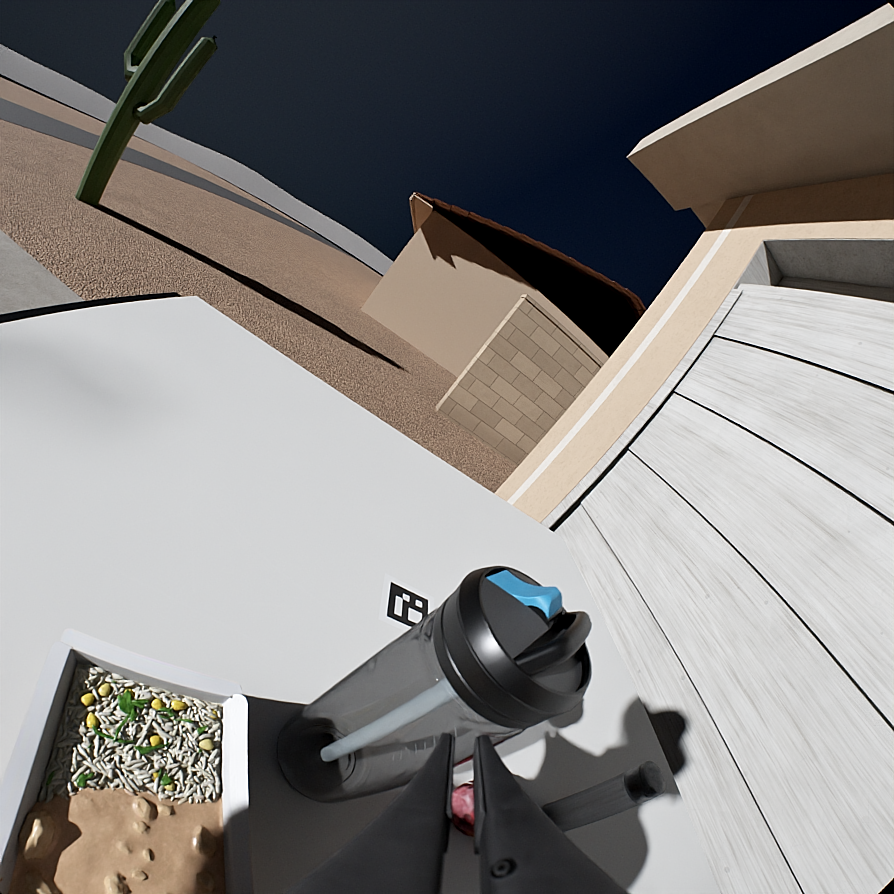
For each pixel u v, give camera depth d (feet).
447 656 0.394
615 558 3.213
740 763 1.135
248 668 0.751
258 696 0.703
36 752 0.208
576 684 0.397
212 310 2.347
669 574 2.548
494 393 14.889
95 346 1.162
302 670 0.853
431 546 1.844
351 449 2.137
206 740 0.463
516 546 2.532
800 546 1.614
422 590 1.504
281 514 1.322
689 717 1.656
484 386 14.750
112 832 0.212
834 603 1.207
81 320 1.181
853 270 1.940
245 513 1.193
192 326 1.954
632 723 1.465
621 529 3.326
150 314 1.691
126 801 0.269
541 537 3.023
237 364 1.998
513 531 2.730
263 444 1.590
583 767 1.045
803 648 1.258
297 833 0.451
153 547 0.817
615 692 1.653
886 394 1.293
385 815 0.165
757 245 2.999
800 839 0.569
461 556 1.949
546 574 2.455
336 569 1.286
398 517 1.872
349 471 1.923
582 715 1.344
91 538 0.672
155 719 0.427
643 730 1.451
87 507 0.720
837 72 0.985
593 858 0.645
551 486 4.605
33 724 0.234
